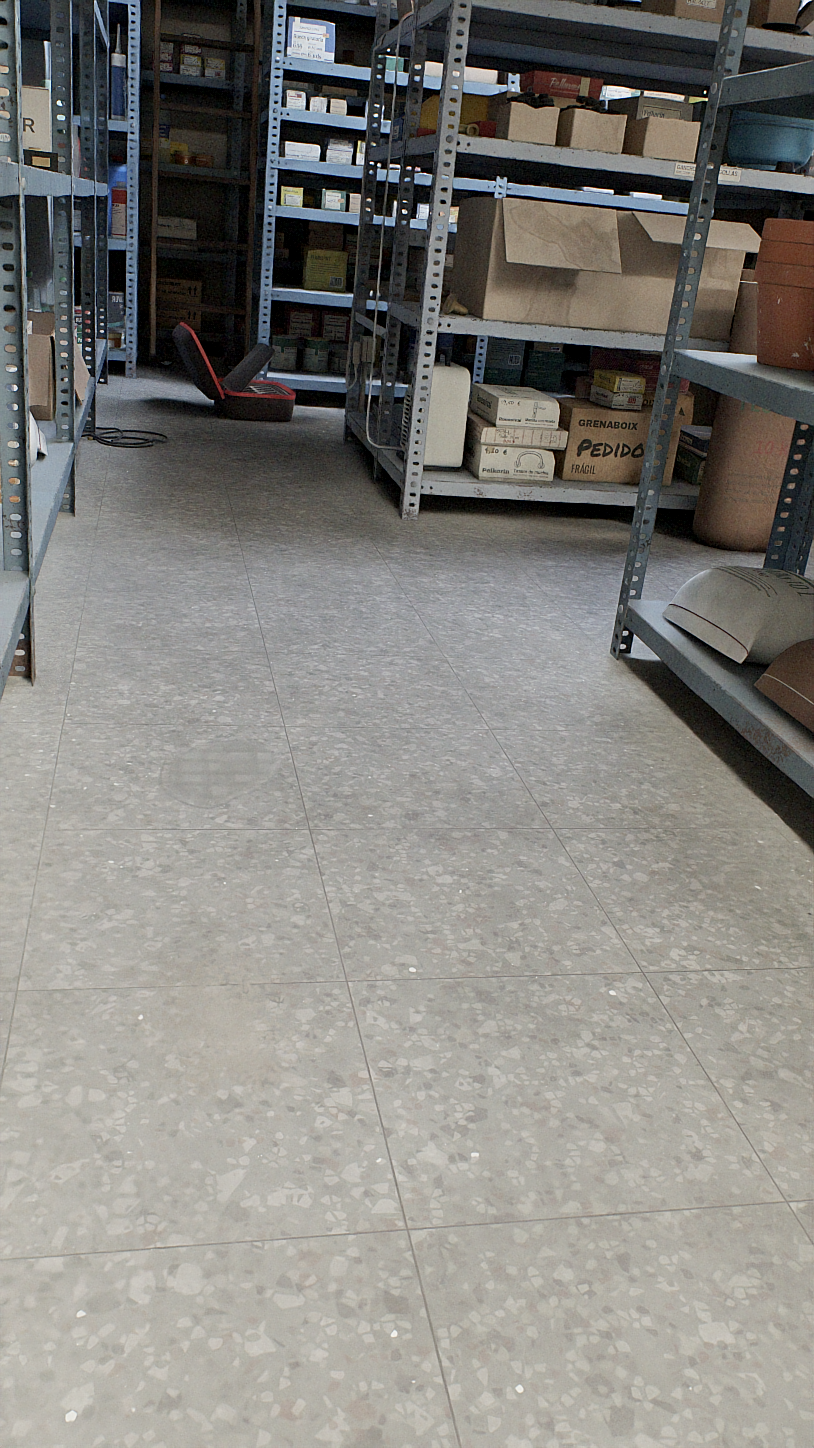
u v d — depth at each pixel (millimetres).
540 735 1722
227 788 1470
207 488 2991
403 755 1611
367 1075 1003
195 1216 847
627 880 1354
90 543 2425
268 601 2183
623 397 3015
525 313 2765
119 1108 939
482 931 1226
